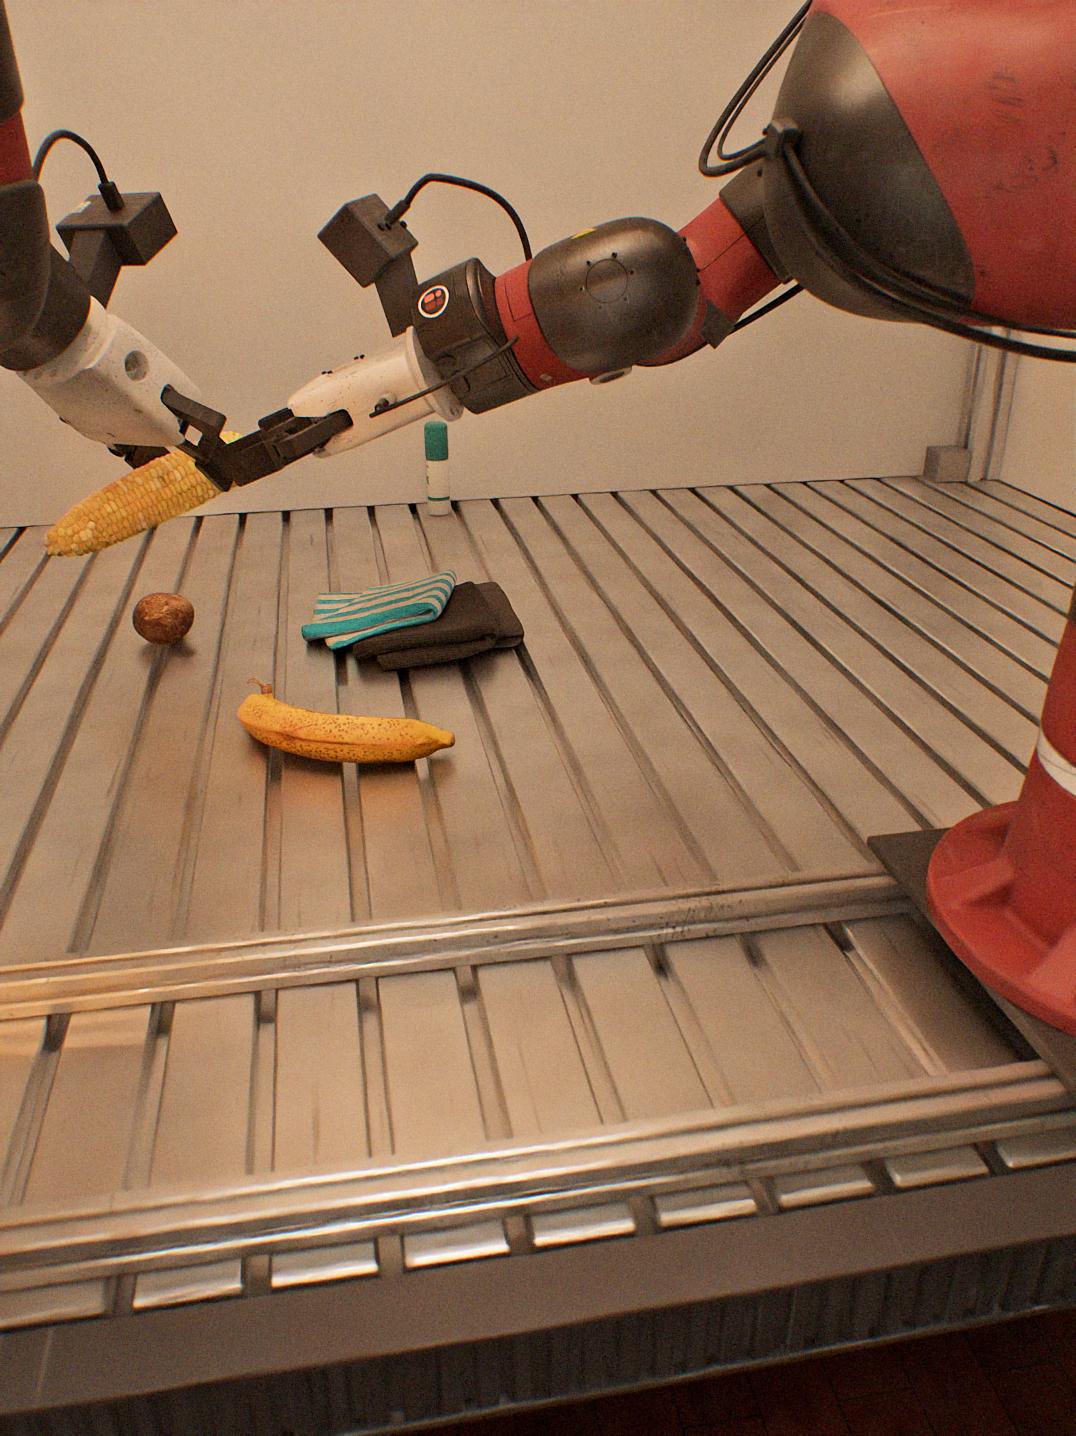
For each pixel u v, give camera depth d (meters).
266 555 1.132
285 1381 0.375
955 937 0.512
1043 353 0.512
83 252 0.795
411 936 0.540
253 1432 0.387
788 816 0.675
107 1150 0.450
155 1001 0.528
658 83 1.158
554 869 0.627
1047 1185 0.433
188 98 1.091
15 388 1.173
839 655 0.892
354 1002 0.529
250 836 0.660
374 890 0.610
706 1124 0.434
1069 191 0.450
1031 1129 0.451
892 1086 0.449
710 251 0.866
